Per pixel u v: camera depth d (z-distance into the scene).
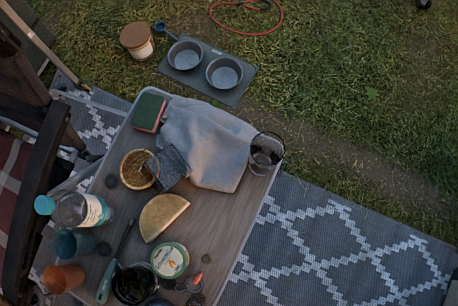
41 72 1.253
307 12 1.431
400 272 1.076
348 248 1.110
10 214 0.655
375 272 1.080
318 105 1.285
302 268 1.090
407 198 1.168
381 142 1.239
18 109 0.622
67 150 0.827
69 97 1.187
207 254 0.642
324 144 1.228
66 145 0.717
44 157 0.519
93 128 1.247
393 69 1.345
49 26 1.424
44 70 1.342
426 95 1.309
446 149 1.231
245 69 1.327
